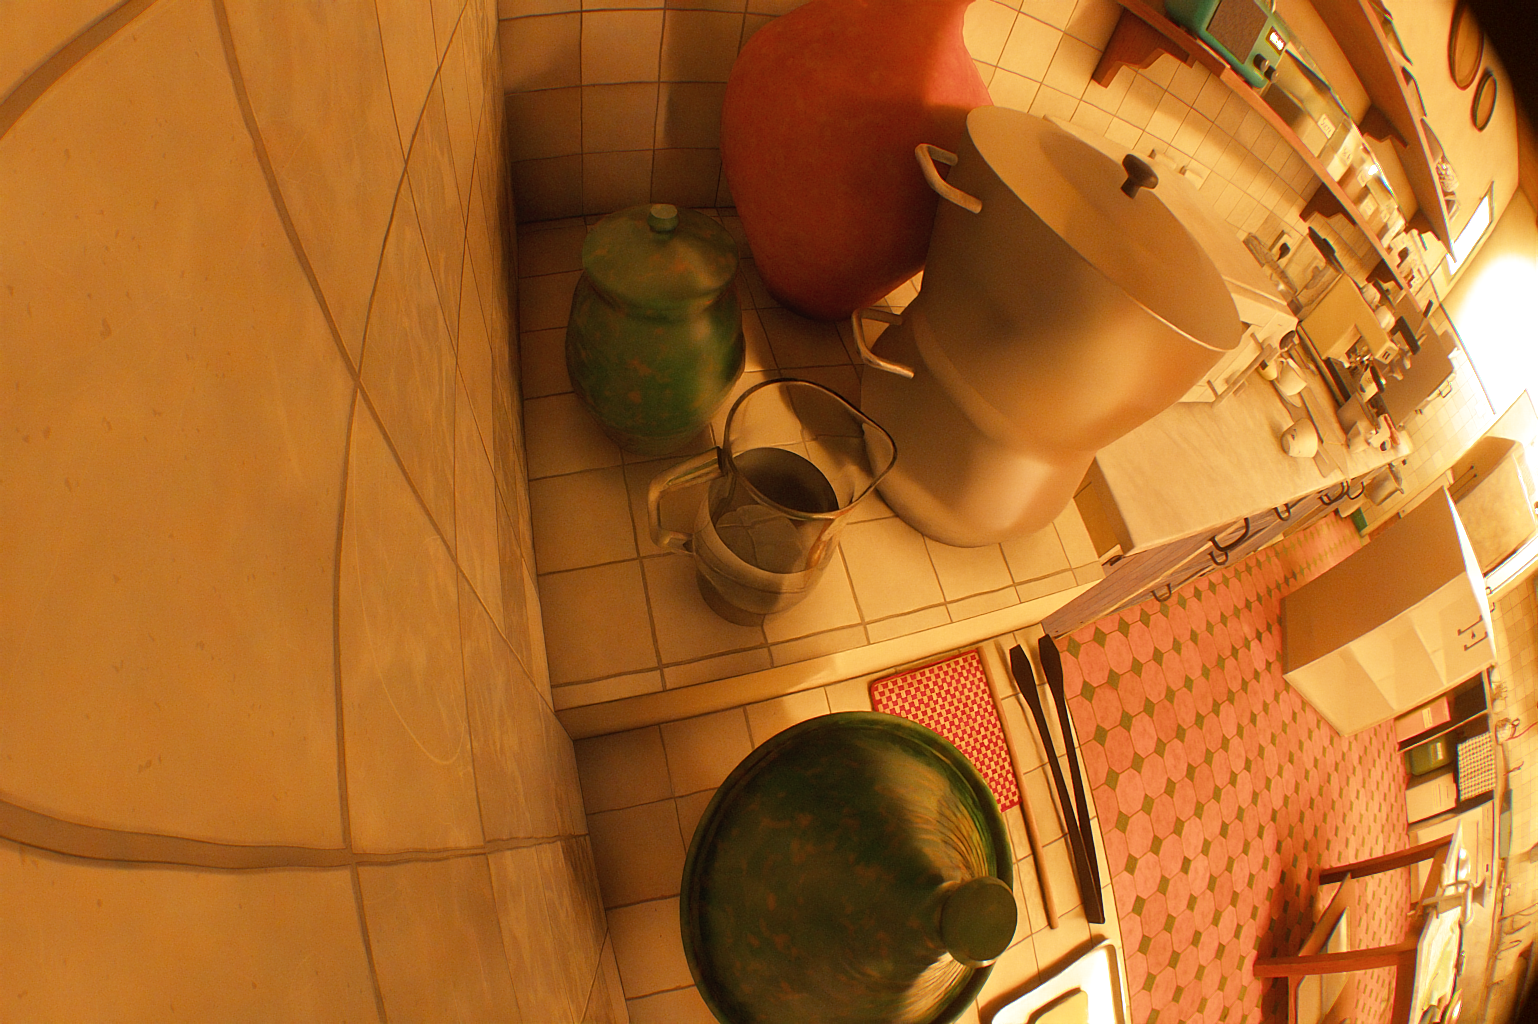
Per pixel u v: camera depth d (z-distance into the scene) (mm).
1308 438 763
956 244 363
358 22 94
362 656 106
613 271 404
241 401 67
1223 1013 1068
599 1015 310
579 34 507
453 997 103
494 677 248
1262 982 1102
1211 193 799
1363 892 1225
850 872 316
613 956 511
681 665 511
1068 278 290
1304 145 401
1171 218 321
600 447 592
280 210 75
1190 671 1606
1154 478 698
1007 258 320
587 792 593
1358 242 856
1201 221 606
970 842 359
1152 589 1425
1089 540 630
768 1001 330
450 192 241
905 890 282
